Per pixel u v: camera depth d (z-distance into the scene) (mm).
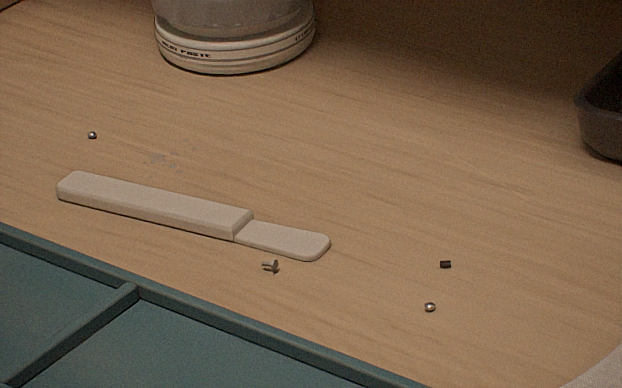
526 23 444
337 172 383
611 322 326
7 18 470
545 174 376
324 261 352
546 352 319
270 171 386
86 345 328
